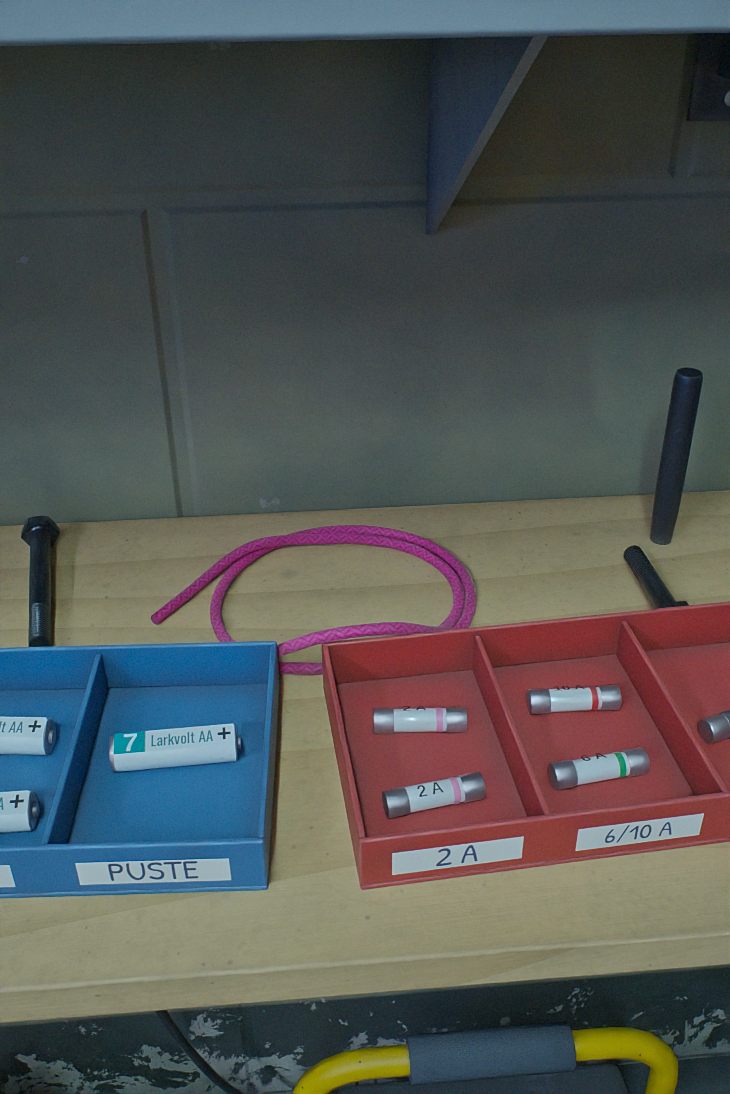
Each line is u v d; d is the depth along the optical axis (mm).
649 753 419
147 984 340
